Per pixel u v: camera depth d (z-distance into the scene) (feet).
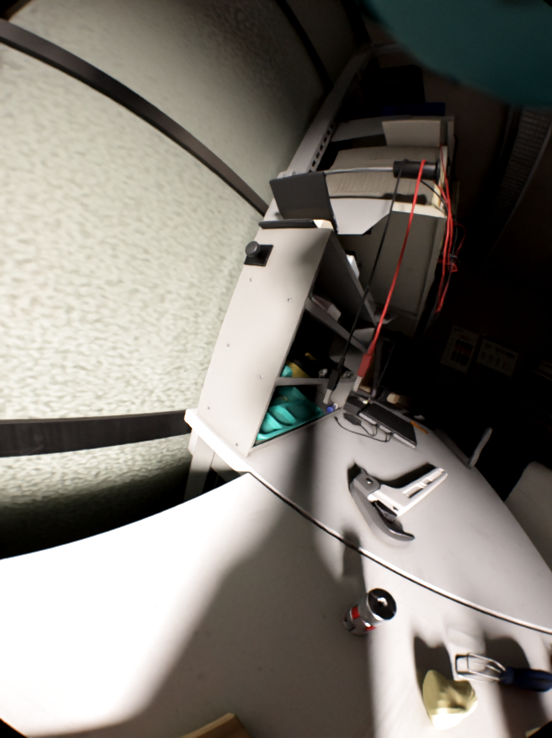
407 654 0.179
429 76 0.944
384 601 0.292
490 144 1.421
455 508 0.935
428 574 0.457
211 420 1.147
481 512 0.899
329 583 0.426
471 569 0.446
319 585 0.416
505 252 3.503
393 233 1.183
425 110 0.698
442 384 5.472
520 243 2.858
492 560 0.470
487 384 4.606
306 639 0.247
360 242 1.505
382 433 2.168
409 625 0.267
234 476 1.034
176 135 0.616
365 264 1.865
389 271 1.772
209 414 1.160
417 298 2.040
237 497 0.708
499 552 0.512
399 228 1.098
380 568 0.496
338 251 0.927
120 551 0.324
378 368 5.288
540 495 0.795
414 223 0.976
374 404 3.092
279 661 0.186
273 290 0.963
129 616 0.189
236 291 1.108
